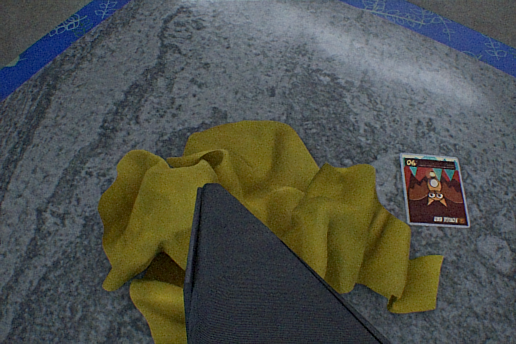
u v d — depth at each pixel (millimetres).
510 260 521
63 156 577
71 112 616
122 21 720
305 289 85
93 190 552
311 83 659
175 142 595
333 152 596
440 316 484
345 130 616
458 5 2326
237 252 97
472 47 723
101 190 552
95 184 557
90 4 746
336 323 76
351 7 759
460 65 696
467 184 577
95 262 503
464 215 552
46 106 621
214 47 692
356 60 689
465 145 611
